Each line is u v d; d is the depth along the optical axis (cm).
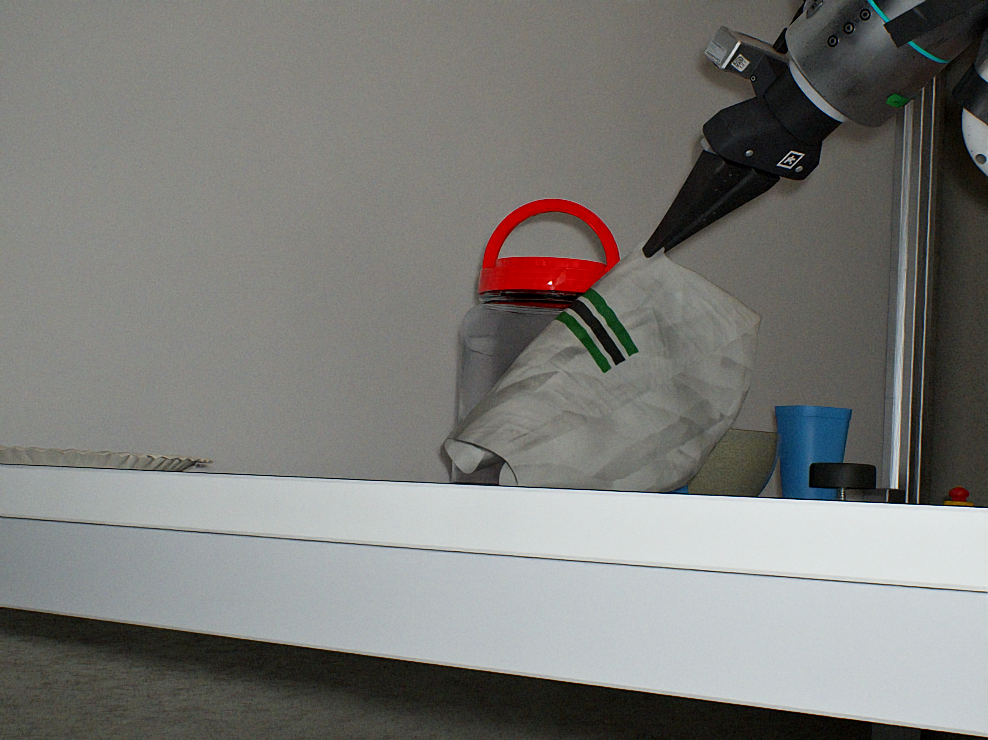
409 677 212.9
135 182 180.6
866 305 259.5
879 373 261.4
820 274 252.6
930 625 64.4
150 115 181.8
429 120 205.9
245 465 189.1
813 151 154.6
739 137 149.9
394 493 80.5
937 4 141.0
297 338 193.6
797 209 249.3
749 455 187.8
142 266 181.1
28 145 173.0
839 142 255.6
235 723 196.4
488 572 78.0
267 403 191.0
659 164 231.1
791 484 197.7
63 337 175.3
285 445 192.5
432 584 80.1
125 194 179.9
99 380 177.8
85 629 184.2
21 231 172.4
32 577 99.2
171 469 155.7
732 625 69.8
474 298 210.2
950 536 63.1
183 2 184.5
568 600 75.1
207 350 186.1
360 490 81.9
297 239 193.7
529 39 216.2
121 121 179.6
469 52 209.9
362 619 82.7
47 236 174.2
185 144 184.5
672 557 70.6
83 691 184.0
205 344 185.9
